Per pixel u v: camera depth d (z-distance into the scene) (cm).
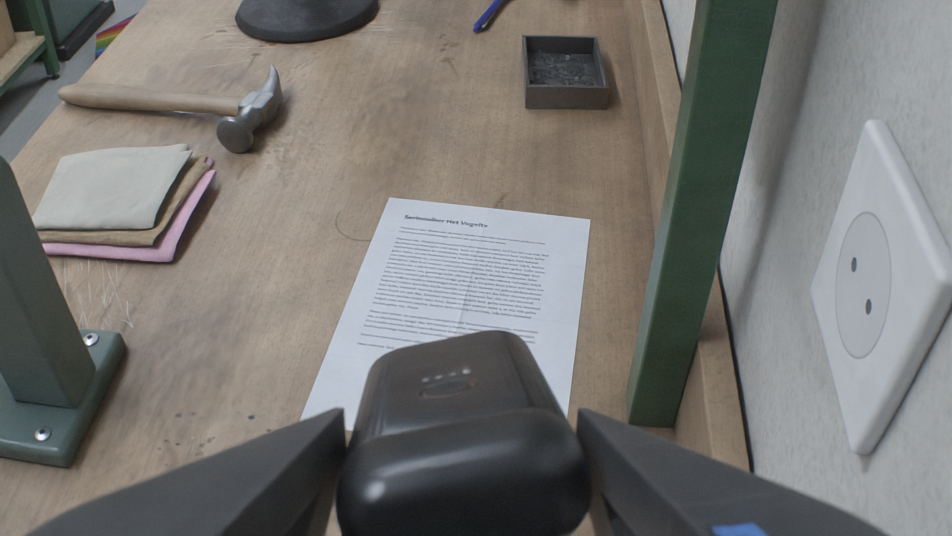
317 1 93.8
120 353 56.5
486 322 59.2
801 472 34.0
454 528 11.4
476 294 61.3
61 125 80.4
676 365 48.1
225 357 57.1
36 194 71.7
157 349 57.6
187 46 92.0
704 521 8.8
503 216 67.9
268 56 89.3
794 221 37.7
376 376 17.0
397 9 97.3
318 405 53.9
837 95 32.2
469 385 14.8
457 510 11.4
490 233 66.4
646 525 10.4
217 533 8.5
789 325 37.6
